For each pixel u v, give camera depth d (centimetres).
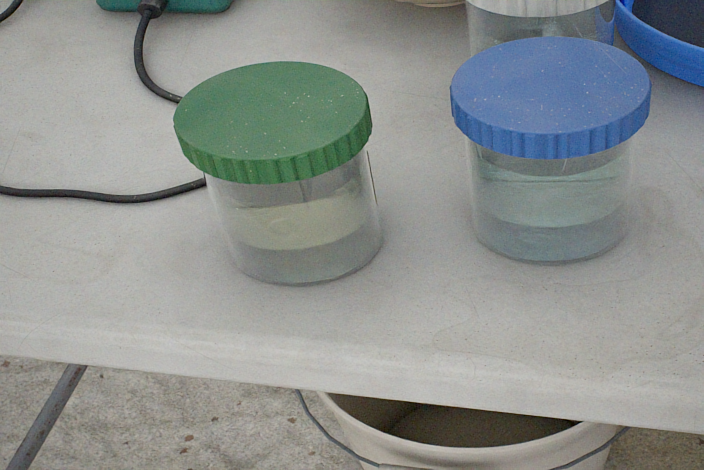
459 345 51.3
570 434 99.9
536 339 51.1
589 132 46.8
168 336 53.6
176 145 63.3
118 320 54.3
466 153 60.7
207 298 54.8
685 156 58.9
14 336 55.5
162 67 68.8
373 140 62.1
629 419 50.5
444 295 53.5
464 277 54.2
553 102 48.1
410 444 100.3
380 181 59.7
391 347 51.6
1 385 144.0
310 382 53.4
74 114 66.2
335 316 53.2
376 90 65.3
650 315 51.5
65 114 66.3
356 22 70.4
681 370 49.2
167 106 66.0
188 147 49.0
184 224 58.7
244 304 54.3
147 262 56.9
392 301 53.5
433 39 68.4
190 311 54.2
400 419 133.9
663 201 56.7
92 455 135.0
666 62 62.9
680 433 129.8
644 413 49.8
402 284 54.3
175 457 133.7
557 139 47.1
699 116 61.1
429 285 54.1
